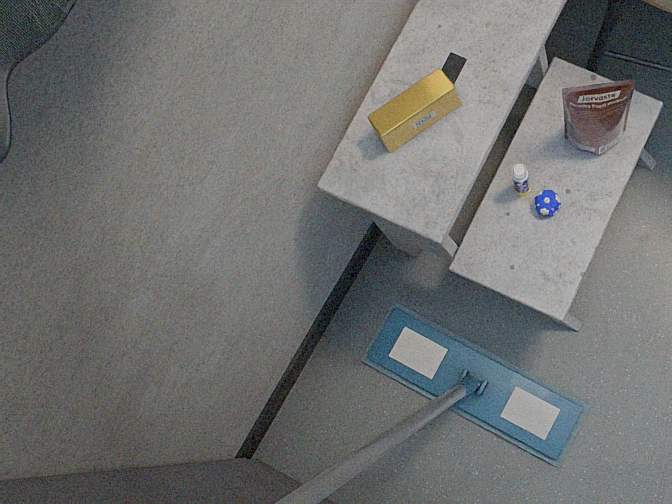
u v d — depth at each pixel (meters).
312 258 1.363
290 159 1.125
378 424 1.527
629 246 1.604
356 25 1.119
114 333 0.920
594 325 1.569
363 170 1.117
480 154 1.122
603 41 1.463
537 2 1.173
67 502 0.857
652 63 1.500
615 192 1.369
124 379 0.985
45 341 0.810
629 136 1.391
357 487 1.502
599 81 1.413
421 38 1.160
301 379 1.546
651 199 1.625
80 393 0.910
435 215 1.103
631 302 1.579
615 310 1.576
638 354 1.557
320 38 1.044
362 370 1.550
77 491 0.900
